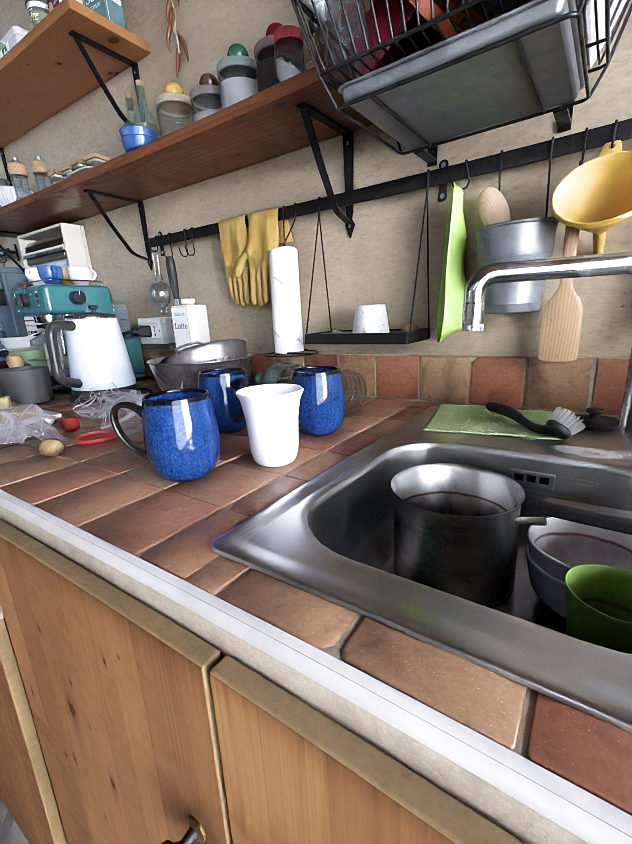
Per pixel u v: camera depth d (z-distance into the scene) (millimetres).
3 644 643
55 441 637
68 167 1274
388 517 593
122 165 961
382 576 307
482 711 208
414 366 875
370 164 835
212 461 507
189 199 1138
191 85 1037
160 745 361
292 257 896
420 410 809
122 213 1317
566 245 646
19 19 1354
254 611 284
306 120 732
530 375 754
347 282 929
